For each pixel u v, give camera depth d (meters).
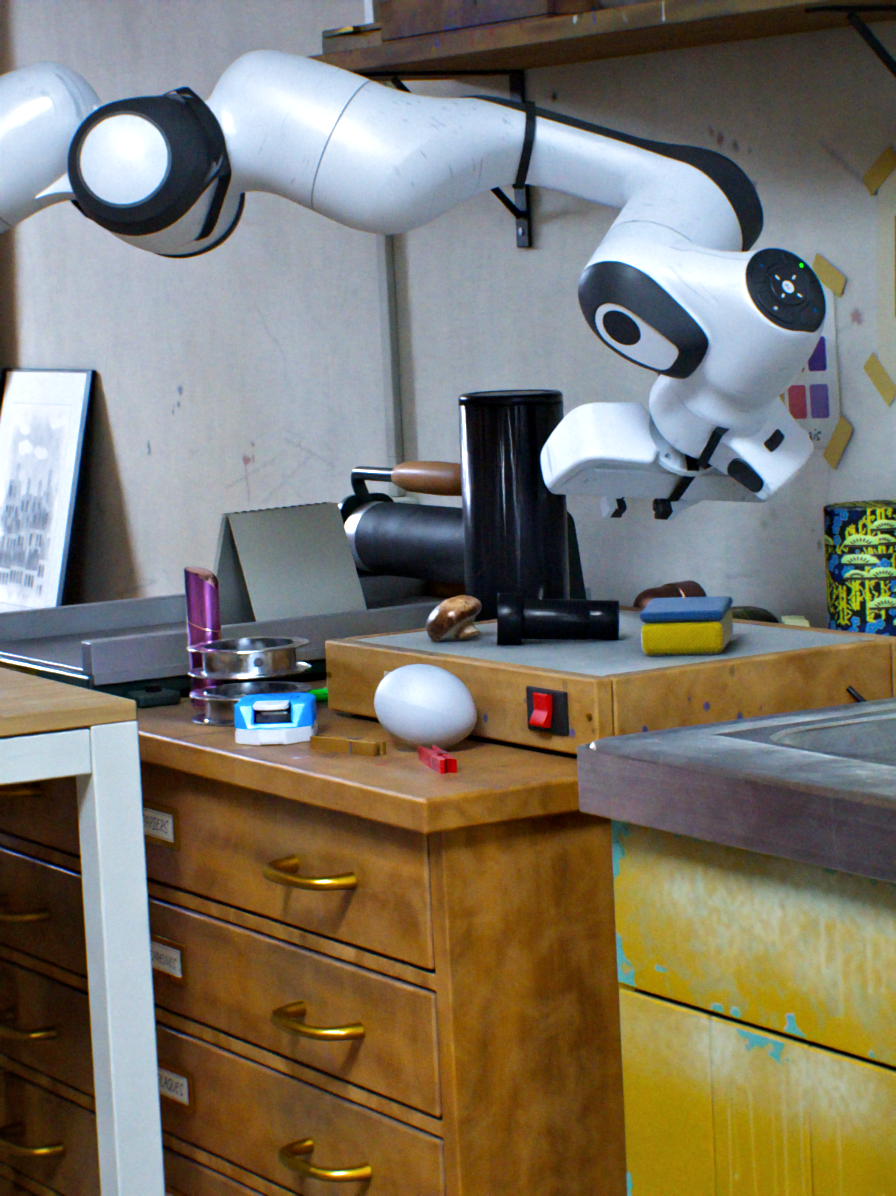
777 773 1.894
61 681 2.805
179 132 2.451
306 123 2.475
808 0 2.430
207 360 3.797
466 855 2.264
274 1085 2.507
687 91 2.923
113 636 3.010
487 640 2.598
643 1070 2.064
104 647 2.761
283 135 2.481
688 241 2.444
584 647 2.523
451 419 3.332
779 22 2.624
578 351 3.116
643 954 2.051
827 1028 1.891
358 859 2.356
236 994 2.550
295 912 2.450
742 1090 1.971
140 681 2.780
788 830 1.868
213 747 2.512
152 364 3.925
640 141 2.526
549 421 2.820
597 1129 2.334
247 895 2.517
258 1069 2.530
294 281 3.595
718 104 2.884
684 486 2.603
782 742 2.062
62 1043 2.858
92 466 4.102
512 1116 2.296
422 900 2.281
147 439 3.957
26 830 2.884
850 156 2.730
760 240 2.849
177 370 3.868
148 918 2.538
